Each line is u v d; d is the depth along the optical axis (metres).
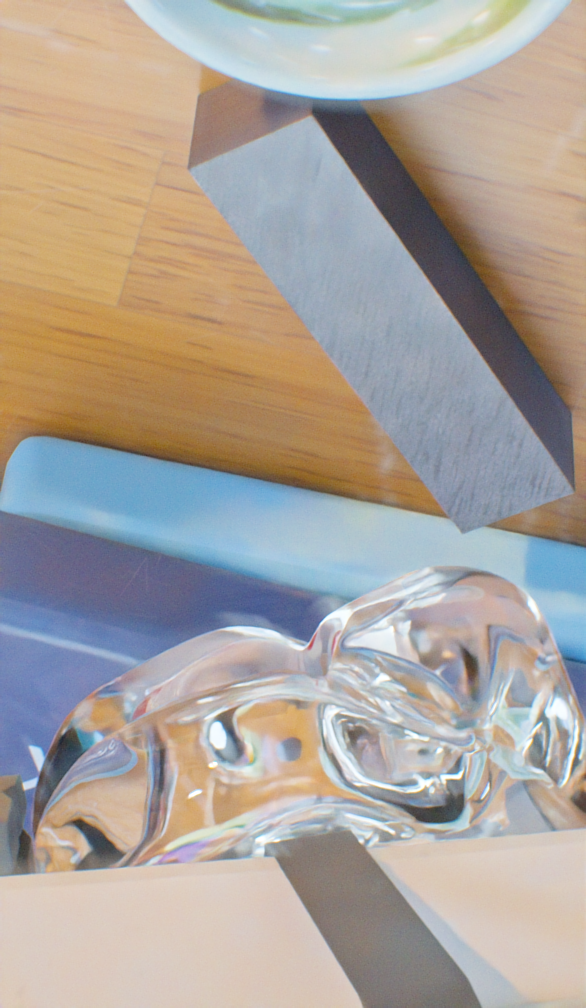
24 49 0.461
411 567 0.533
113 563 0.507
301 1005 0.223
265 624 0.509
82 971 0.232
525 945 0.230
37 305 0.511
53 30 0.457
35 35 0.458
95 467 0.531
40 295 0.509
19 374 0.527
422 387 0.489
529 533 0.556
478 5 0.430
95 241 0.497
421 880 0.244
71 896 0.247
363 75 0.436
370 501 0.551
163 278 0.504
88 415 0.535
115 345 0.519
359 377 0.488
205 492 0.534
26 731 0.518
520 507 0.514
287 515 0.535
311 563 0.528
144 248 0.498
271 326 0.513
